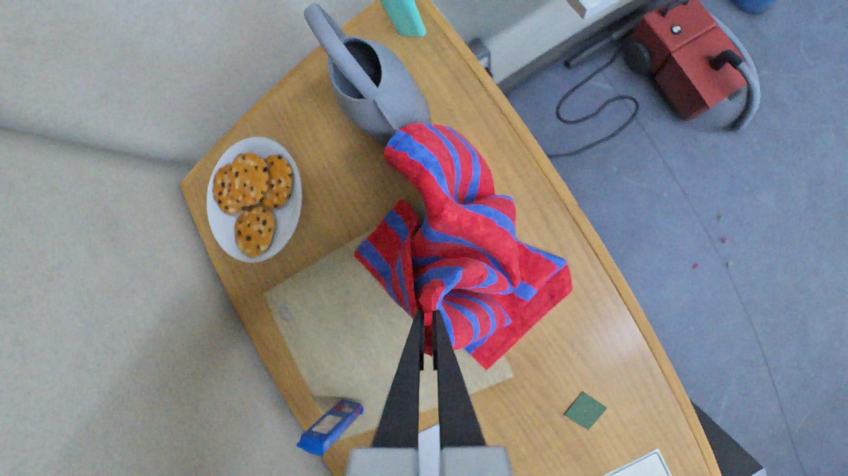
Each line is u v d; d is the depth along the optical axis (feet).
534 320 1.302
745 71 2.263
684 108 3.010
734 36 2.924
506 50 2.822
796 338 3.015
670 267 3.372
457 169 1.046
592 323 1.266
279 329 1.590
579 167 3.541
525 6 2.315
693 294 3.323
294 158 1.523
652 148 3.350
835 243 2.841
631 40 3.112
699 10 2.557
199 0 1.030
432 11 1.341
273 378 1.618
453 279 0.624
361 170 1.448
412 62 1.373
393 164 0.931
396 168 0.938
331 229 1.495
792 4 2.773
